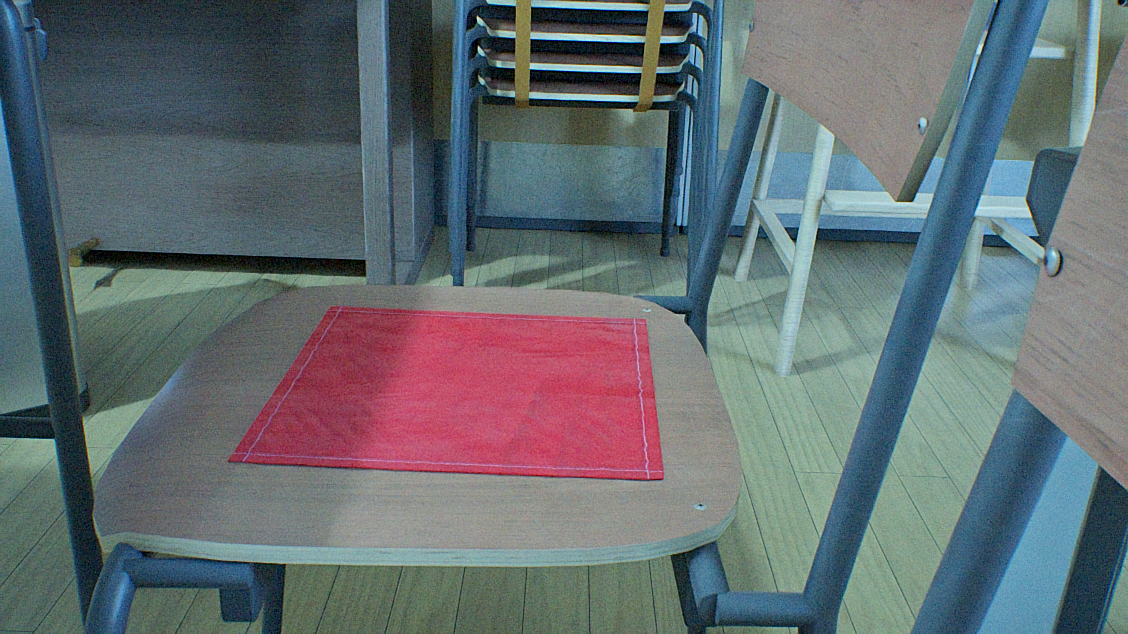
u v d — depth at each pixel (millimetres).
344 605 1208
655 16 1764
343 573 1265
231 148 2111
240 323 815
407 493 585
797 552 1341
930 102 461
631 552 545
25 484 1427
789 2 754
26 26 1408
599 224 2599
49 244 879
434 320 823
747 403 1740
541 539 545
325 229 2171
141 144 2109
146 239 2181
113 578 528
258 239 2180
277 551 532
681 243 2553
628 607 1224
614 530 556
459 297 873
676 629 1190
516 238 2543
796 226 2587
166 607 1194
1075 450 728
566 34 1798
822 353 1948
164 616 1180
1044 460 310
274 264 2302
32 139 846
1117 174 265
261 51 2042
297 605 1206
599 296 886
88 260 2282
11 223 1464
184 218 2164
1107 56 2436
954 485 1514
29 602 1195
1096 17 1700
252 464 609
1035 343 286
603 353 774
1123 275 257
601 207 2573
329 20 2020
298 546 532
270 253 2190
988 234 2601
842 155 2522
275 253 2190
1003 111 441
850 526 505
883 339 2023
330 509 566
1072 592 819
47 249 879
